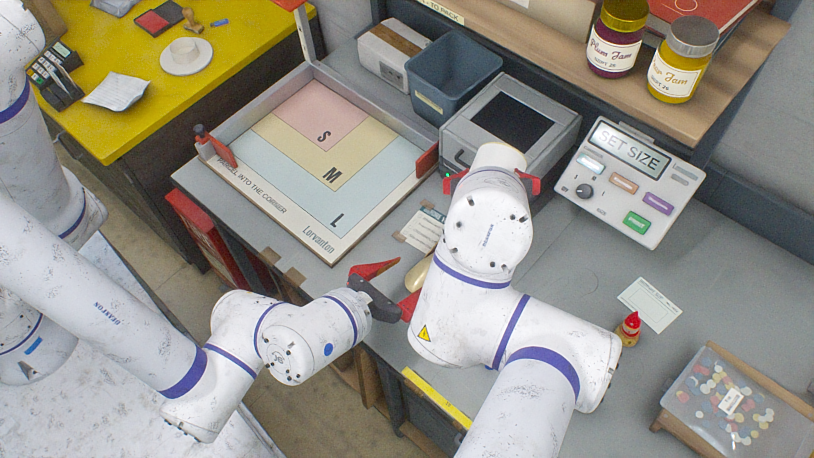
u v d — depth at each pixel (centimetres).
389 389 154.6
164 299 227.6
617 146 122.1
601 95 90.4
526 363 66.0
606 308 125.0
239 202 143.5
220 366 96.7
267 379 209.4
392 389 155.9
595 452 110.3
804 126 112.8
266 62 195.6
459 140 127.6
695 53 79.5
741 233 132.9
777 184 125.2
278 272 133.3
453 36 150.1
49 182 100.7
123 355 85.7
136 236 243.1
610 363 68.8
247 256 201.1
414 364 120.6
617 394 115.7
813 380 114.8
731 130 124.1
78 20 200.3
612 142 122.5
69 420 123.7
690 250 131.2
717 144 121.9
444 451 177.9
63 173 107.8
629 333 117.9
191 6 201.4
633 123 136.4
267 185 144.3
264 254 135.6
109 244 146.9
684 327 122.1
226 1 202.0
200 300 226.6
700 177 115.3
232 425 121.7
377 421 200.1
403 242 135.6
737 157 127.5
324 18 203.6
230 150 142.3
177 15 198.9
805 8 99.2
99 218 127.1
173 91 180.9
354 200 140.8
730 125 123.5
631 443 110.9
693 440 104.4
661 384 116.3
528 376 63.8
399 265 132.6
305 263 133.9
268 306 100.4
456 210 69.4
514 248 69.5
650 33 91.6
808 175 118.9
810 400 113.4
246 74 191.9
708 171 130.2
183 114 181.5
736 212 132.4
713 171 129.3
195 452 119.2
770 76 110.9
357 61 166.8
